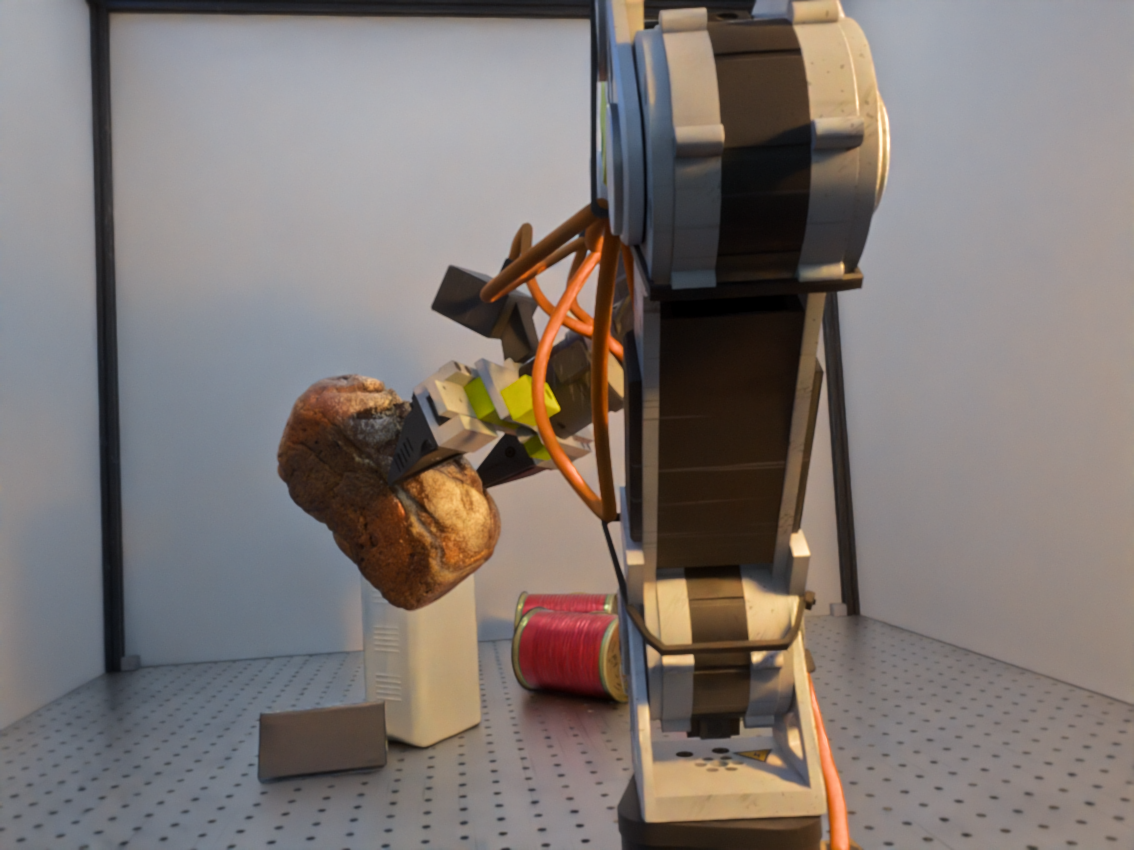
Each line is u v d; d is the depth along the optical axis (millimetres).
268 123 1275
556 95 1331
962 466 1038
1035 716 773
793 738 406
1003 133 935
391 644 789
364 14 1296
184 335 1242
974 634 1029
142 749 817
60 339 1094
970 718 777
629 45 284
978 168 981
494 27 1325
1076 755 670
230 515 1235
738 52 249
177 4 1250
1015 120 914
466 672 827
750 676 383
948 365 1057
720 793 369
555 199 1320
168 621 1216
